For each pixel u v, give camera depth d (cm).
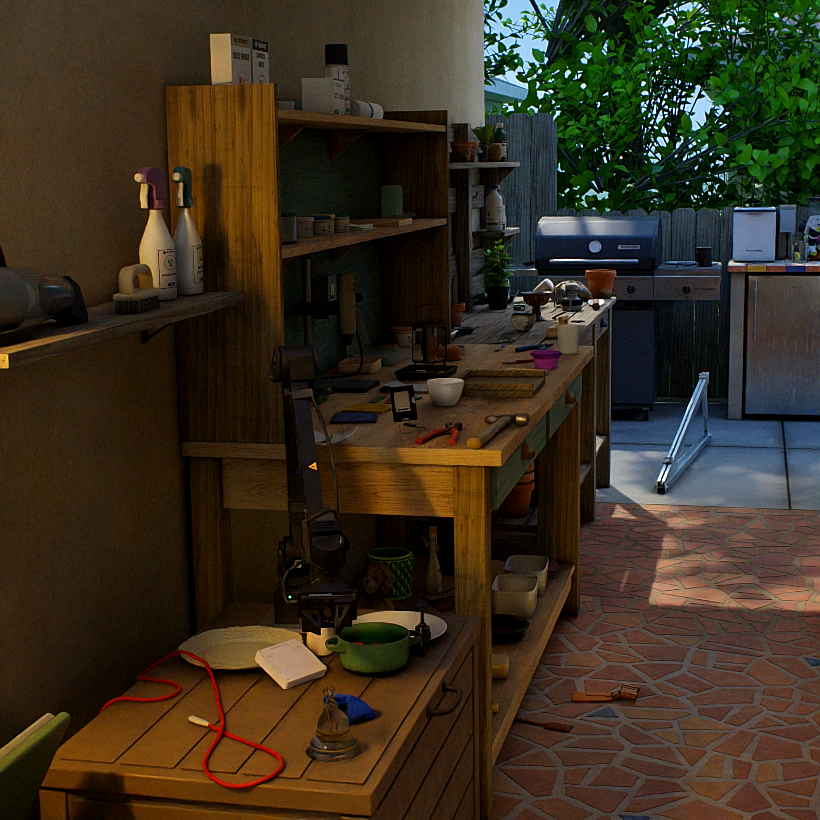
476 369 402.4
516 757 372.5
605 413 671.6
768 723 391.9
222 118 309.2
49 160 261.6
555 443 494.2
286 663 268.6
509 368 417.1
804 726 389.5
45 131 259.9
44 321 252.0
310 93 375.3
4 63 245.3
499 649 400.2
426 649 281.2
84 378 277.3
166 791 228.7
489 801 326.4
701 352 904.4
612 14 1162.9
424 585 462.0
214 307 287.8
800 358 831.0
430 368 423.1
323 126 386.4
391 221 419.9
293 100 397.7
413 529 513.6
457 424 329.5
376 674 269.4
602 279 656.8
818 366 829.5
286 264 373.4
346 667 271.3
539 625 420.3
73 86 270.1
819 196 853.5
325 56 393.0
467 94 633.9
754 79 1035.5
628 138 1082.6
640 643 458.7
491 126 614.2
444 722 276.5
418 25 540.4
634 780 357.2
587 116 1111.1
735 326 838.0
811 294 823.7
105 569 288.3
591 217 854.3
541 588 448.4
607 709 403.7
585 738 383.7
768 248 845.5
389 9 497.8
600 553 564.3
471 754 304.7
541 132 904.1
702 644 456.5
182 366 320.7
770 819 335.0
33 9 254.6
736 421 842.9
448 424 329.8
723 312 897.3
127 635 299.3
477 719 308.6
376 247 481.1
